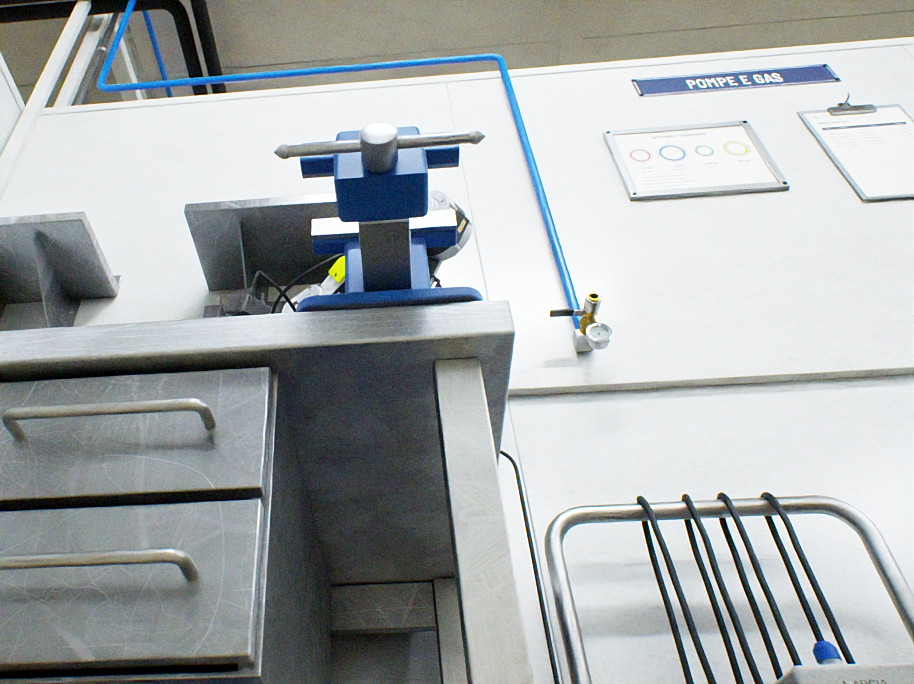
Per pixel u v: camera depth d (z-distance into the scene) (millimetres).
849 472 1145
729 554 1078
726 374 1259
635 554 1090
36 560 508
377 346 642
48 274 1453
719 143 1694
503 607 507
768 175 1606
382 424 732
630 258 1489
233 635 498
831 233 1486
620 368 1287
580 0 2648
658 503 1031
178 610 512
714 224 1533
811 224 1508
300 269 1485
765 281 1418
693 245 1498
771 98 1805
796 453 1174
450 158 666
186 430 612
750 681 965
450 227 733
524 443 1230
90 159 1889
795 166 1631
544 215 1558
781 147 1678
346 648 1038
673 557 1082
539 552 1105
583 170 1686
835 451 1171
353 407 710
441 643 952
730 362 1275
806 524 1097
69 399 644
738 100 1811
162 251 1629
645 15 2695
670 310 1391
